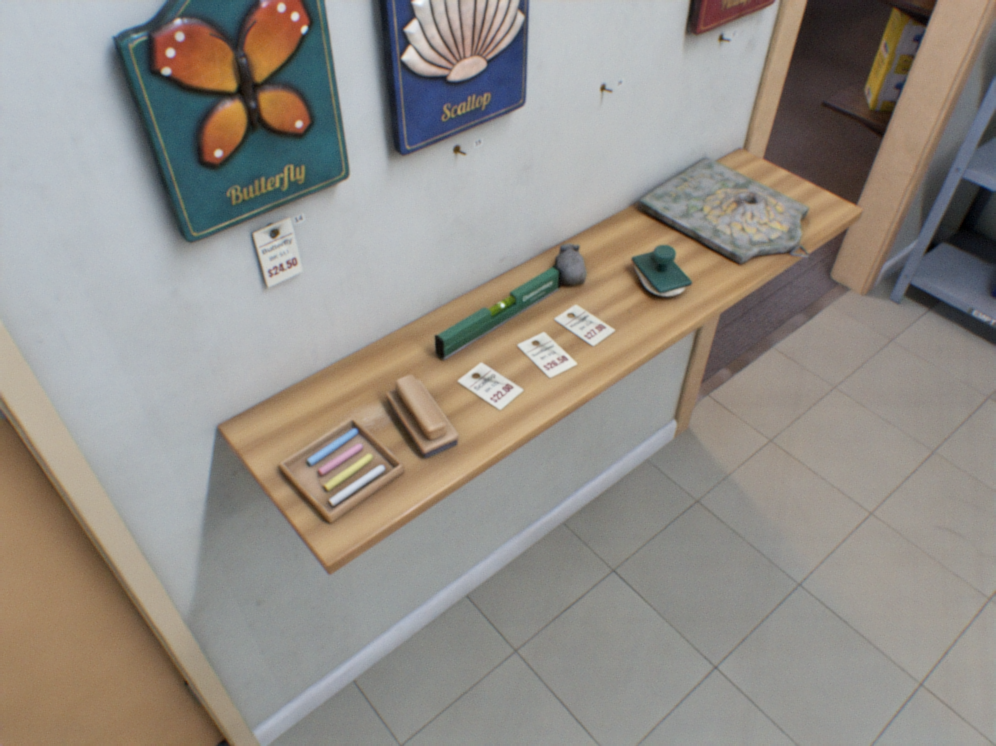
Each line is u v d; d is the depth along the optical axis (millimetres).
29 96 663
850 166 3106
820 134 3277
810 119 3365
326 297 1018
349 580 1457
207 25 700
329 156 869
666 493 2013
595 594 1815
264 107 778
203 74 720
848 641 1741
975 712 1636
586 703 1642
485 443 996
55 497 973
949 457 2101
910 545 1913
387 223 1015
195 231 812
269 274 926
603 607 1793
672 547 1903
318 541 895
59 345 809
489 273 1215
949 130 2250
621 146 1256
